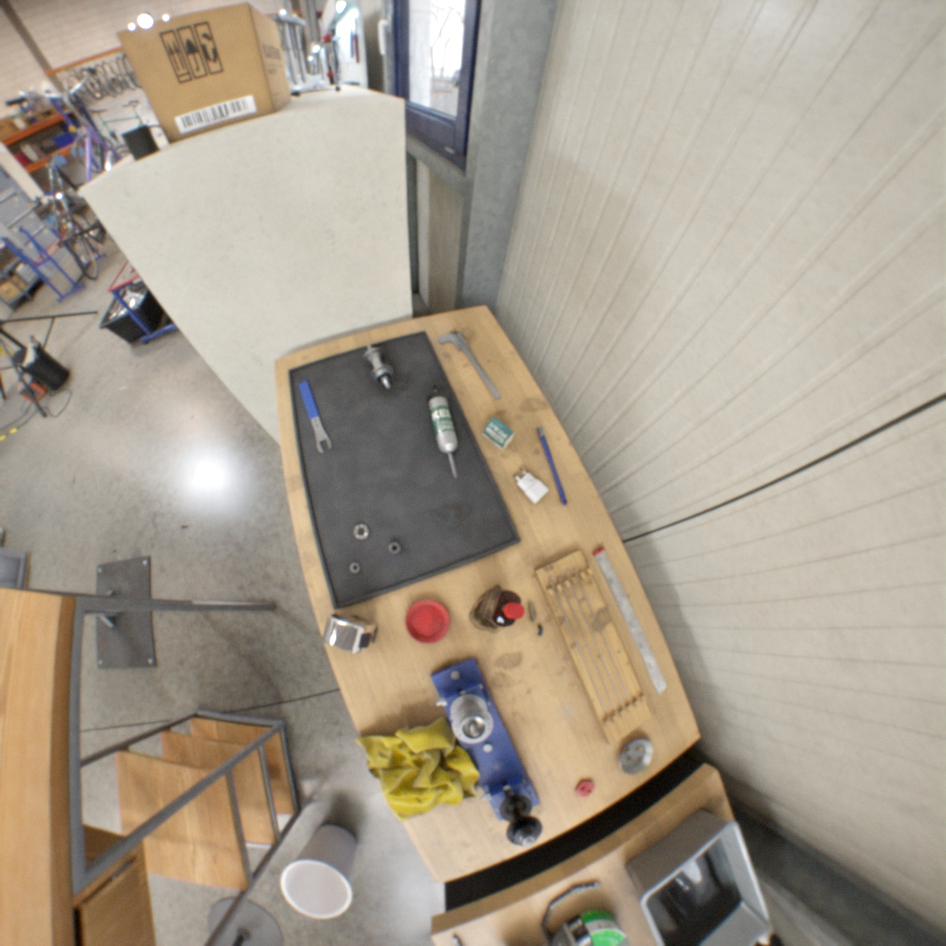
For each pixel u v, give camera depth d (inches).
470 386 27.46
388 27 24.05
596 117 14.50
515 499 23.47
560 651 19.00
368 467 23.38
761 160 7.89
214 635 42.38
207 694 37.39
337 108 12.57
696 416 18.76
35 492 44.97
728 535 18.13
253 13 7.04
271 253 20.18
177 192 12.23
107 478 50.79
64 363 64.13
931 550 5.65
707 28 5.83
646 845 11.50
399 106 13.80
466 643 18.91
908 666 6.06
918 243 4.14
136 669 35.84
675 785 15.20
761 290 11.32
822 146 5.40
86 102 88.73
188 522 50.26
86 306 77.89
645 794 15.90
